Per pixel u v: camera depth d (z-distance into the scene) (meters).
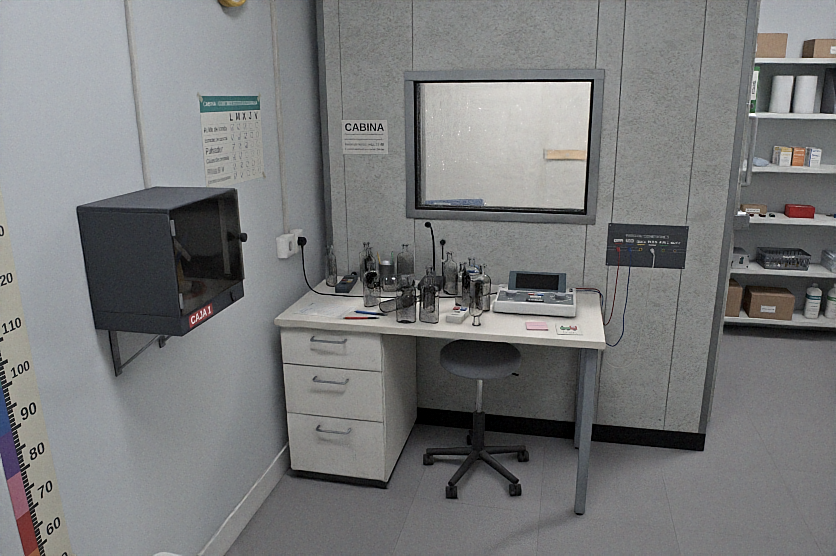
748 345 4.076
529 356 2.957
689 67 2.482
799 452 2.860
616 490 2.623
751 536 2.325
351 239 2.994
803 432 3.027
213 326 2.156
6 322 1.322
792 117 3.772
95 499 1.618
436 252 2.920
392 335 2.584
